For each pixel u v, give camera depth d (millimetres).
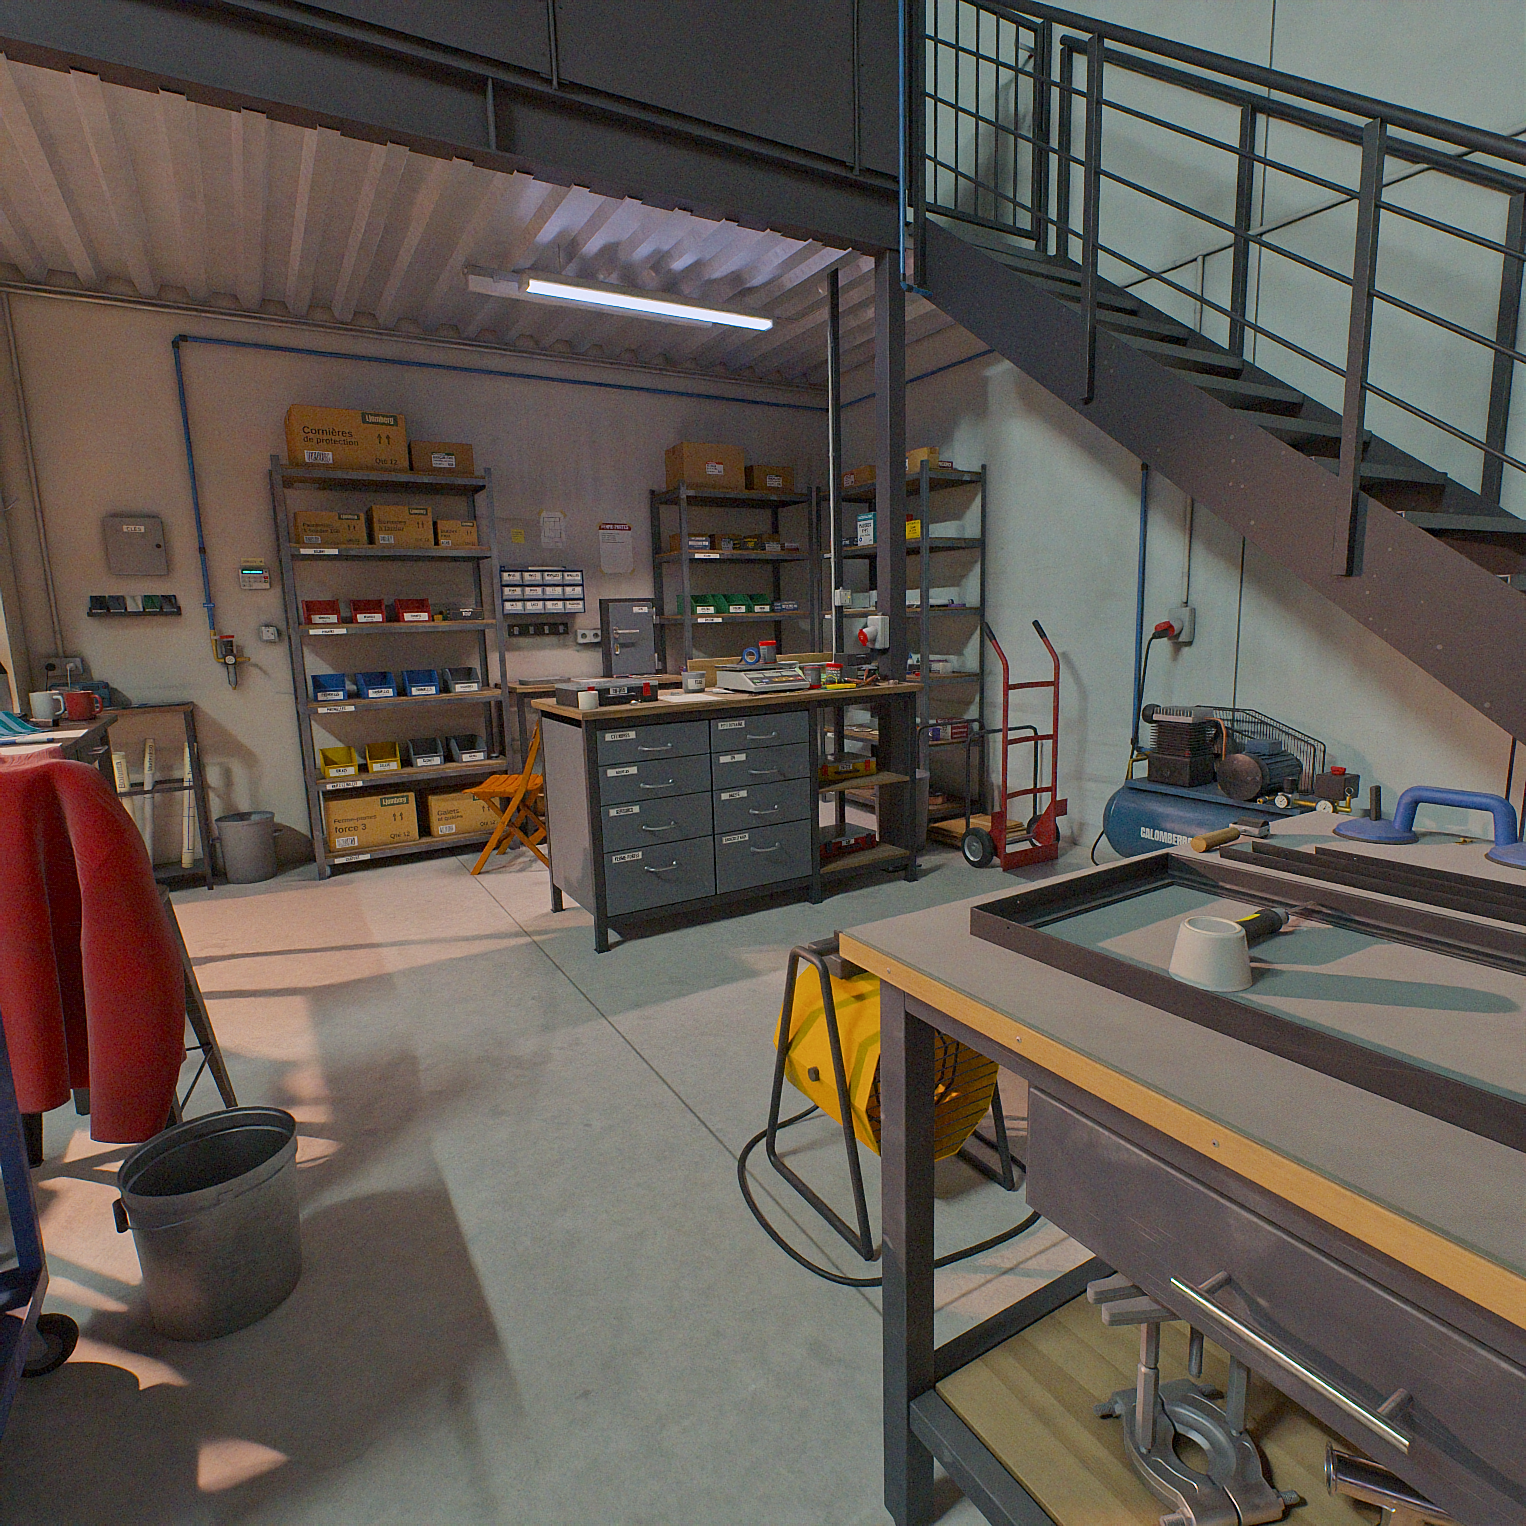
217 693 4406
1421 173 3003
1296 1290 662
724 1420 1362
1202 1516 958
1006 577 4822
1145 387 2992
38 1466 1319
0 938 1587
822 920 3575
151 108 2719
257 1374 1471
